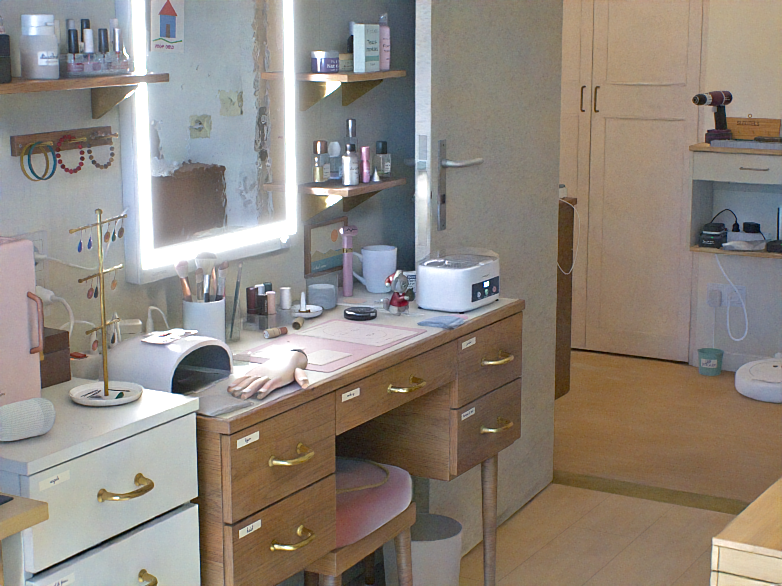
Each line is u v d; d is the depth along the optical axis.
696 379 5.624
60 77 2.490
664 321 5.865
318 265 3.403
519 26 3.840
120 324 2.723
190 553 2.394
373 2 3.517
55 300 2.569
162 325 2.938
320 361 2.752
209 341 2.579
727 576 1.491
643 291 5.888
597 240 5.949
